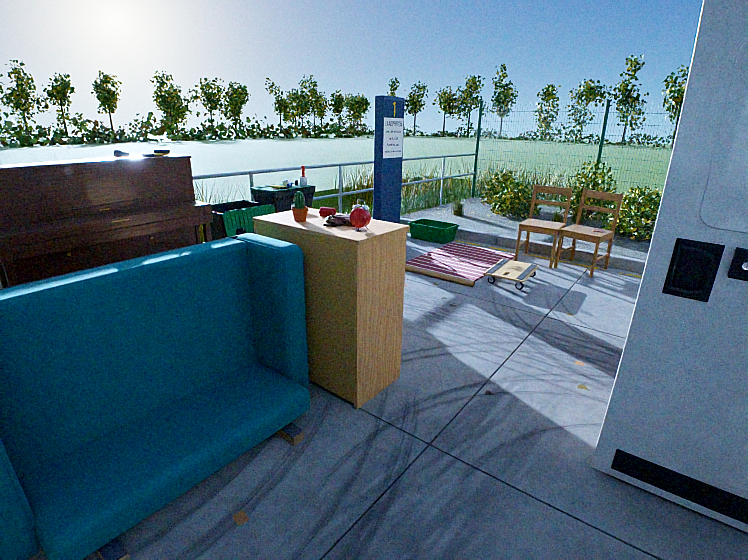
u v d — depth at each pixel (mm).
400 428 2090
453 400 2314
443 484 1753
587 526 1551
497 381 2494
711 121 1249
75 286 1499
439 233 5437
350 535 1519
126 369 1724
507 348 2877
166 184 3247
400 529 1546
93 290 1552
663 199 1391
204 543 1468
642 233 5724
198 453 1635
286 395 2011
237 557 1423
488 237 5513
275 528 1539
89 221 2676
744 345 1346
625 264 4556
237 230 3908
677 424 1546
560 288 3998
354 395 2205
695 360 1454
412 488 1732
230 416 1851
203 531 1514
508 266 4243
